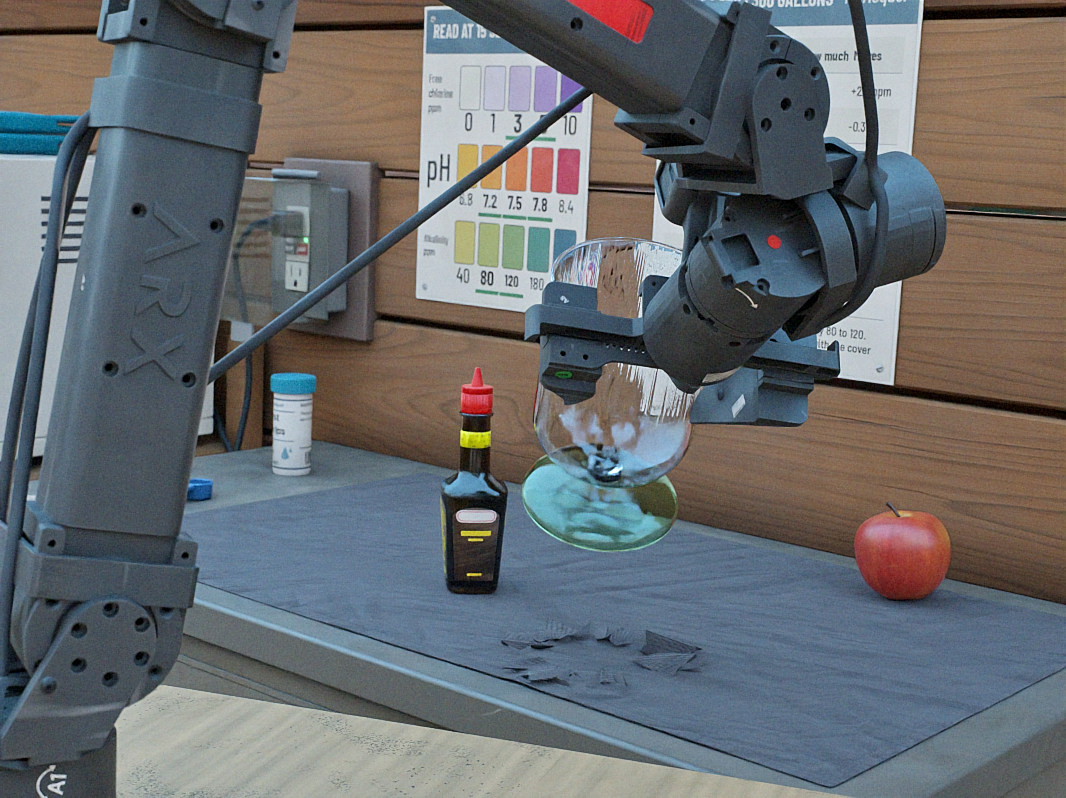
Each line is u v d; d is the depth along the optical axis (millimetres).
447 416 1598
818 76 732
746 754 861
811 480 1335
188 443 632
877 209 746
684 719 908
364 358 1668
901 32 1247
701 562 1258
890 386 1284
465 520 1124
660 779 780
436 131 1572
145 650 623
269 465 1563
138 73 605
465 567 1132
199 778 758
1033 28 1182
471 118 1541
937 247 777
